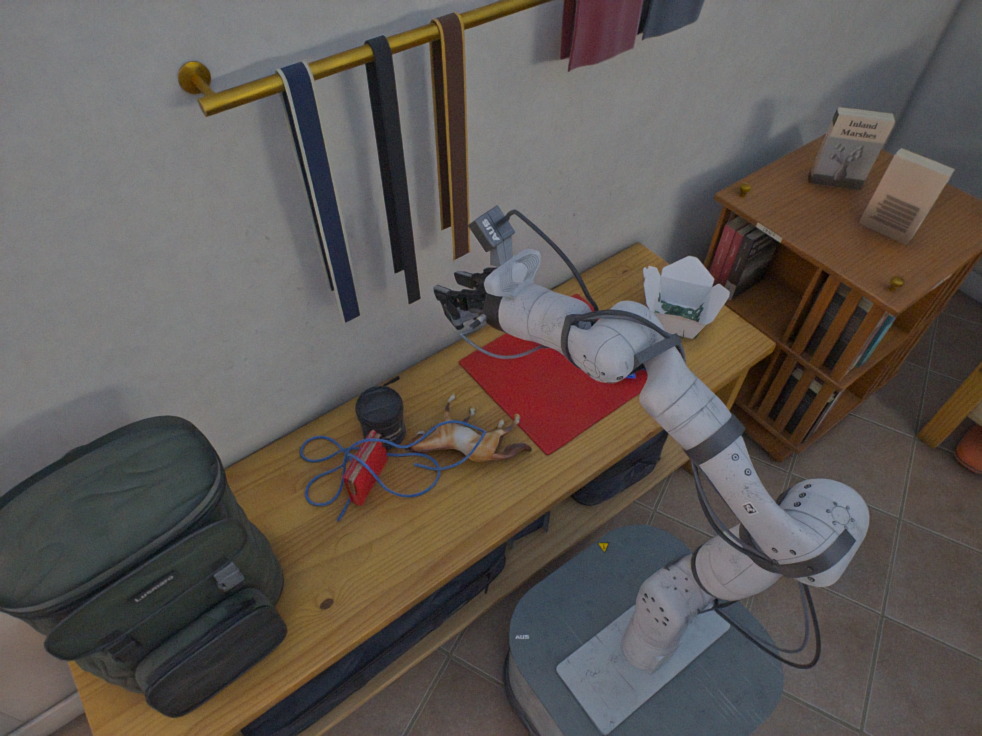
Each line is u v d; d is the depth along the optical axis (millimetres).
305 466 1348
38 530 823
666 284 1610
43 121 777
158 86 828
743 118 1720
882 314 1441
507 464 1354
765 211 1592
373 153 1088
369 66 919
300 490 1315
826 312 1581
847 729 1562
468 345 1551
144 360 1070
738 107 1673
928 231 1549
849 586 1775
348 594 1187
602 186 1532
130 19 766
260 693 1085
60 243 876
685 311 1611
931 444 2038
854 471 1992
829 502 760
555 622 1417
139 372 1079
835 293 1521
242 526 907
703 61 1467
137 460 888
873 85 2065
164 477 871
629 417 1427
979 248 1513
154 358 1079
